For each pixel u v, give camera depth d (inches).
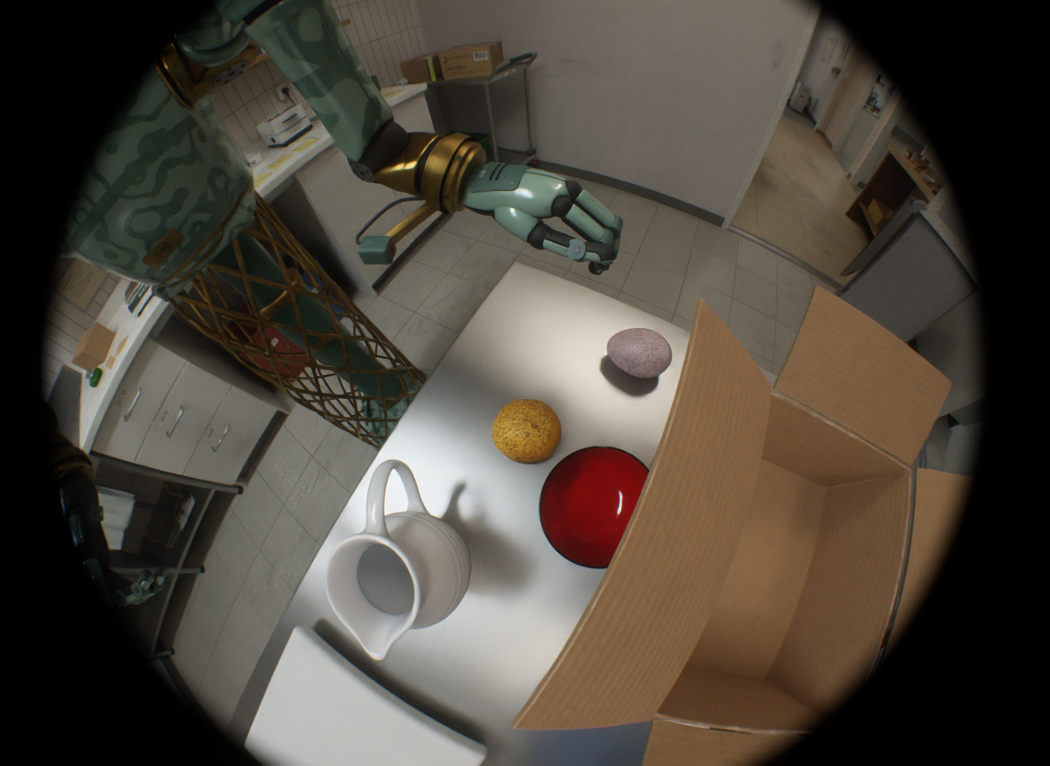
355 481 45.52
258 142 37.87
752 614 8.23
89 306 20.43
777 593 8.38
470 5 41.92
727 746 3.00
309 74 4.29
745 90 35.10
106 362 20.05
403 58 52.65
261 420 45.27
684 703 4.74
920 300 25.07
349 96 5.33
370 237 8.11
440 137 7.54
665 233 64.41
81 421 16.21
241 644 30.57
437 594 7.16
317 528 42.01
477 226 70.03
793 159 85.86
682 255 60.93
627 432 12.89
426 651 9.27
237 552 39.51
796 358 7.20
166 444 27.88
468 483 12.55
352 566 7.10
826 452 8.04
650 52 38.85
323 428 50.24
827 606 6.24
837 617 5.45
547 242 7.55
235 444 40.85
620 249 62.74
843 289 46.24
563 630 9.44
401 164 7.37
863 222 64.27
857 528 6.92
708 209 63.10
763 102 34.78
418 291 62.24
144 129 4.25
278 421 51.64
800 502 9.98
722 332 6.76
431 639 9.53
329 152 36.10
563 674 3.69
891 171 43.51
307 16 3.02
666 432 5.41
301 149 33.85
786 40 22.20
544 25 42.27
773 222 65.59
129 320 22.79
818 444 8.01
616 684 3.96
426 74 49.98
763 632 7.69
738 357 6.89
